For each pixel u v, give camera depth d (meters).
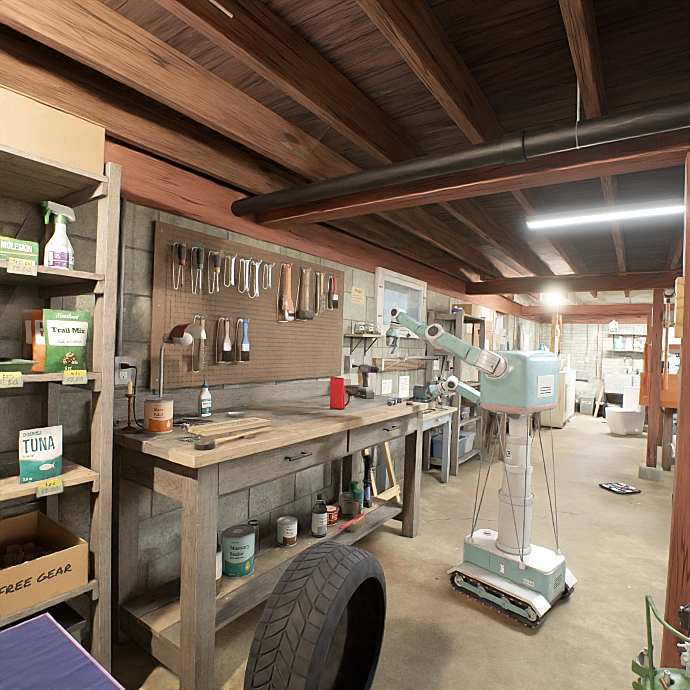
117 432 1.614
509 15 1.255
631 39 1.319
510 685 1.578
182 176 2.053
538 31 1.313
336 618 1.170
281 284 2.611
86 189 1.348
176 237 2.012
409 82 1.613
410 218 2.969
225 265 2.256
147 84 1.378
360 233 3.199
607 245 3.957
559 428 6.966
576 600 2.143
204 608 1.449
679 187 2.494
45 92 1.483
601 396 8.451
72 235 1.668
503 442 4.854
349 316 3.275
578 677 1.619
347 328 3.257
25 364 1.156
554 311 7.645
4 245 1.111
